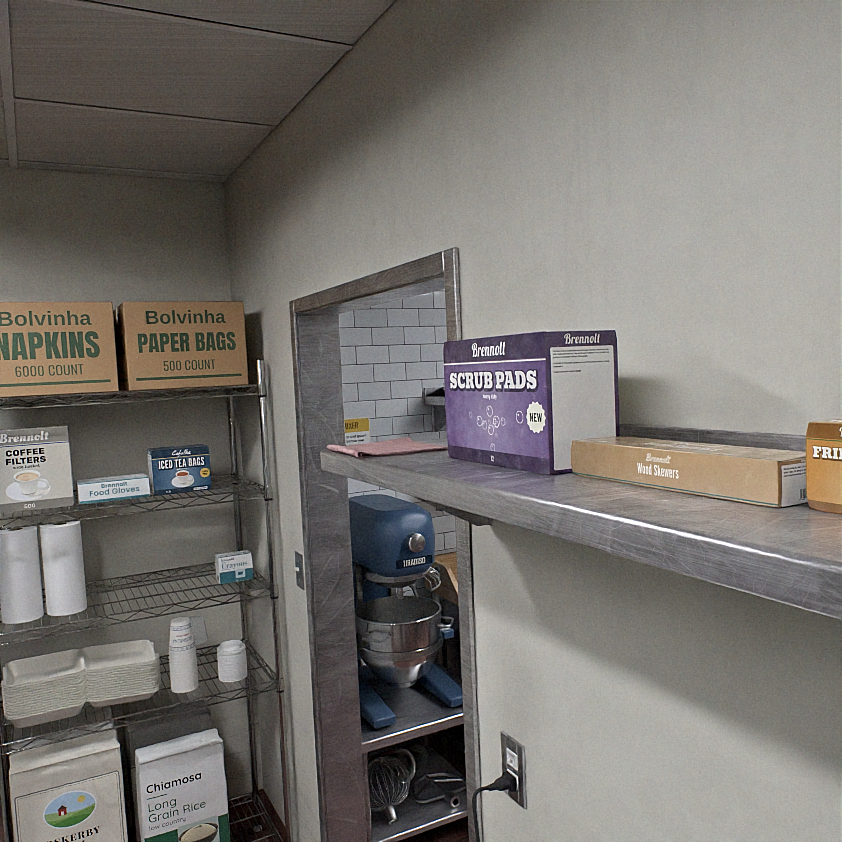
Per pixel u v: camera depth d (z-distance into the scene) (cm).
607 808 113.4
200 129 228.2
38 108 204.8
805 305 78.5
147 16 155.5
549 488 77.2
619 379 104.1
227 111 213.9
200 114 215.4
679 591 97.2
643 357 99.7
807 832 83.0
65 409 269.6
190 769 255.3
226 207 291.1
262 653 293.7
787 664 83.7
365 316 321.4
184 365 244.1
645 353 99.3
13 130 220.7
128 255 277.0
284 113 217.7
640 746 105.9
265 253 249.5
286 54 177.5
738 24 83.1
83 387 230.7
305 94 203.6
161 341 240.5
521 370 89.2
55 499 233.5
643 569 102.7
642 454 75.3
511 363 91.0
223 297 293.5
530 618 127.8
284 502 251.7
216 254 291.6
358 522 287.0
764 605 85.8
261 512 279.0
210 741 260.2
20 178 259.9
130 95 198.7
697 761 96.6
